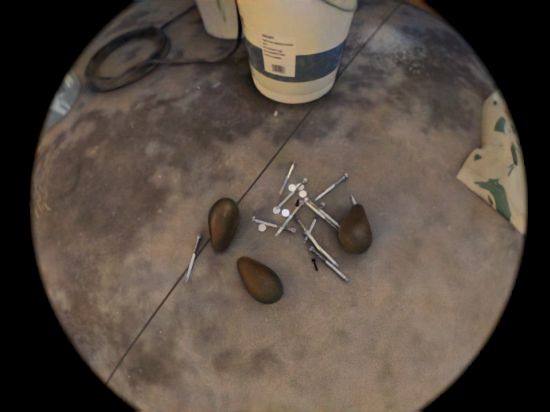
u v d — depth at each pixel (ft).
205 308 1.403
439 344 1.269
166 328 1.360
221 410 1.182
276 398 1.207
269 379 1.248
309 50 1.461
